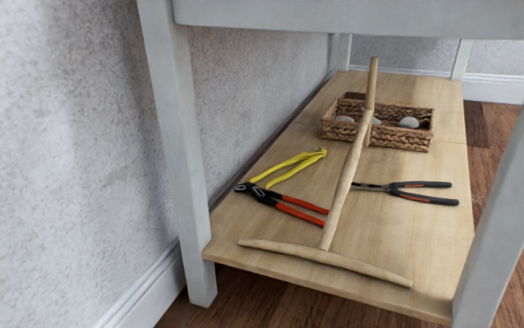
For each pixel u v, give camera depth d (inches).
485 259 20.40
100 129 22.09
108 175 23.40
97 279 24.33
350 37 66.79
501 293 21.12
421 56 73.68
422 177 37.54
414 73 75.26
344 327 30.34
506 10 15.19
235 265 28.05
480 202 44.80
